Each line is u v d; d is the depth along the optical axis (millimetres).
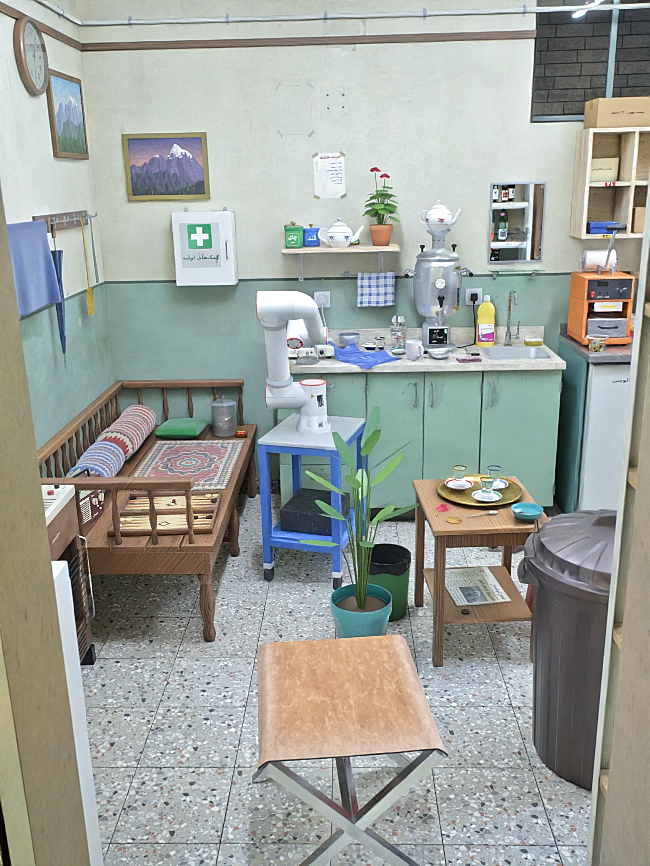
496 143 4093
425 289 4039
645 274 1461
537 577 2301
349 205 4202
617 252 4234
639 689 1257
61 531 2760
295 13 3944
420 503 3095
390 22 3944
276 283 4331
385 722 1994
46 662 1298
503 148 4099
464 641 3163
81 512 3046
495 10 3895
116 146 4149
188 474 3778
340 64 4005
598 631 2211
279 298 3286
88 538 3136
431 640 3174
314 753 1892
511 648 3109
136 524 3237
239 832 2264
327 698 2091
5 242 1162
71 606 1729
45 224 3254
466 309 4344
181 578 3715
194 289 4353
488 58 3979
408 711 2030
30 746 1231
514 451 4079
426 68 4000
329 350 4077
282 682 2158
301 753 1892
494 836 2232
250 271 4317
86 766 1817
